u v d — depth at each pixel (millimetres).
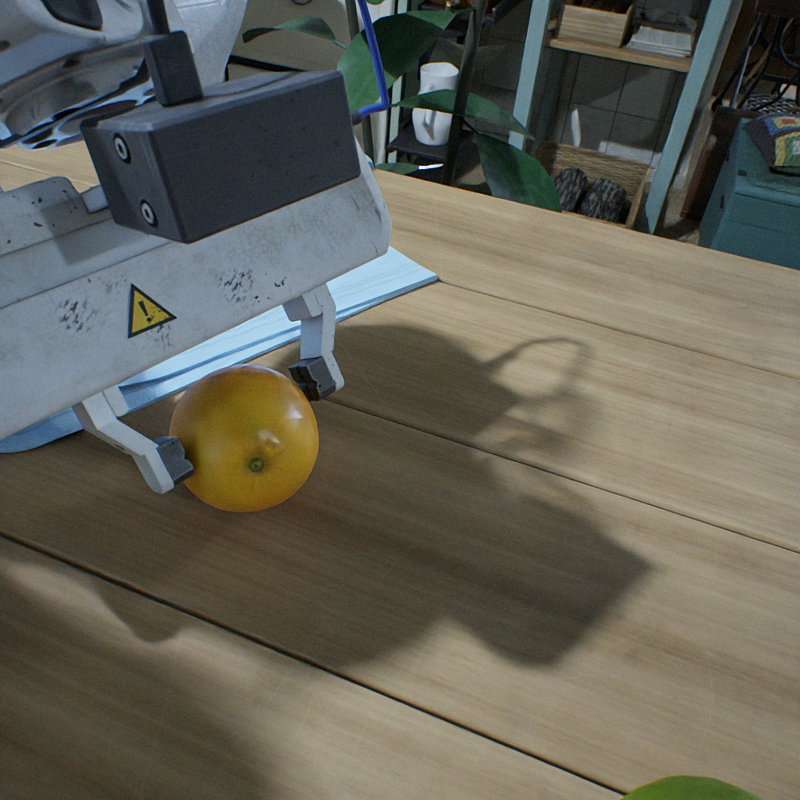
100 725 258
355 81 766
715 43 1694
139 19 242
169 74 202
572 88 2337
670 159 1885
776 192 1606
